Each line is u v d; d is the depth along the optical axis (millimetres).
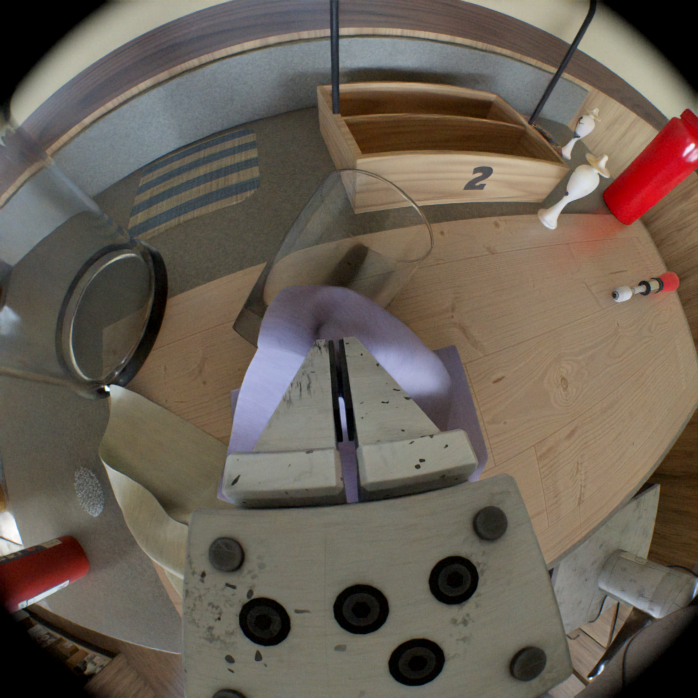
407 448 58
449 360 186
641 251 233
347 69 207
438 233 211
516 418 179
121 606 123
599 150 387
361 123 181
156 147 218
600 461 171
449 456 55
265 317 98
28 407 161
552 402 182
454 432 60
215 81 172
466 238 211
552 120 296
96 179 203
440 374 166
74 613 103
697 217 317
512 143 215
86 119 131
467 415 177
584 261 216
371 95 201
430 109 226
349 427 83
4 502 122
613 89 186
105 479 156
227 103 208
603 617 348
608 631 297
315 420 69
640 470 168
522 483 168
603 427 178
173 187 219
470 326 193
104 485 155
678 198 365
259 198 216
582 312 202
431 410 176
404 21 152
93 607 114
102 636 612
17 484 136
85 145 150
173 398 175
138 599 130
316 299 103
